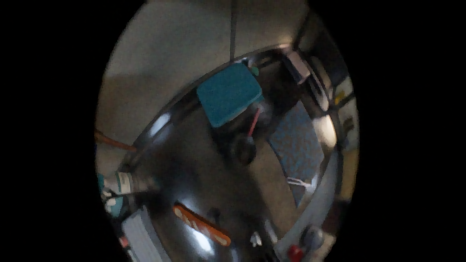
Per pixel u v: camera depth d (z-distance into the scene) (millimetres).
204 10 141
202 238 279
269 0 151
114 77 83
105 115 98
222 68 328
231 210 301
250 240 268
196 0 109
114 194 263
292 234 1015
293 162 327
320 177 311
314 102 383
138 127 262
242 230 287
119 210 239
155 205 294
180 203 302
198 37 198
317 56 554
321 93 444
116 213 211
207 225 279
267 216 294
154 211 289
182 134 346
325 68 531
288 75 405
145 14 58
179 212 277
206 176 321
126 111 177
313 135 347
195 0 108
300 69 371
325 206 1040
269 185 315
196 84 316
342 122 885
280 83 392
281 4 162
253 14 199
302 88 394
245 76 285
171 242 267
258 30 267
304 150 334
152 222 278
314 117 366
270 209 299
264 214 296
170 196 305
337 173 1118
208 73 324
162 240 265
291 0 131
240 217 296
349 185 570
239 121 355
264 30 275
